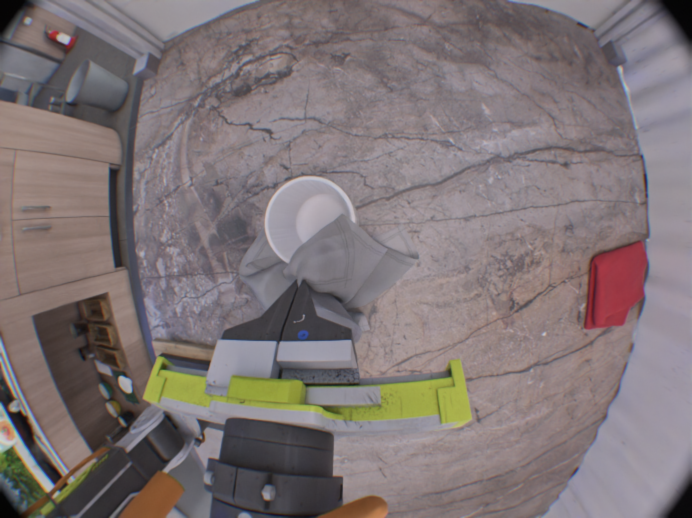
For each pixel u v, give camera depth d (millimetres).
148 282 360
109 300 1035
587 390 303
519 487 350
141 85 315
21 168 444
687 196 142
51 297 649
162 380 122
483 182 285
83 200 852
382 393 111
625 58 168
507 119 267
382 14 260
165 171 328
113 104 990
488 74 259
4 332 362
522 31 233
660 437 134
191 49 294
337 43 275
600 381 298
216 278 341
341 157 300
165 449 210
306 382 119
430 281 310
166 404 112
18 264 474
